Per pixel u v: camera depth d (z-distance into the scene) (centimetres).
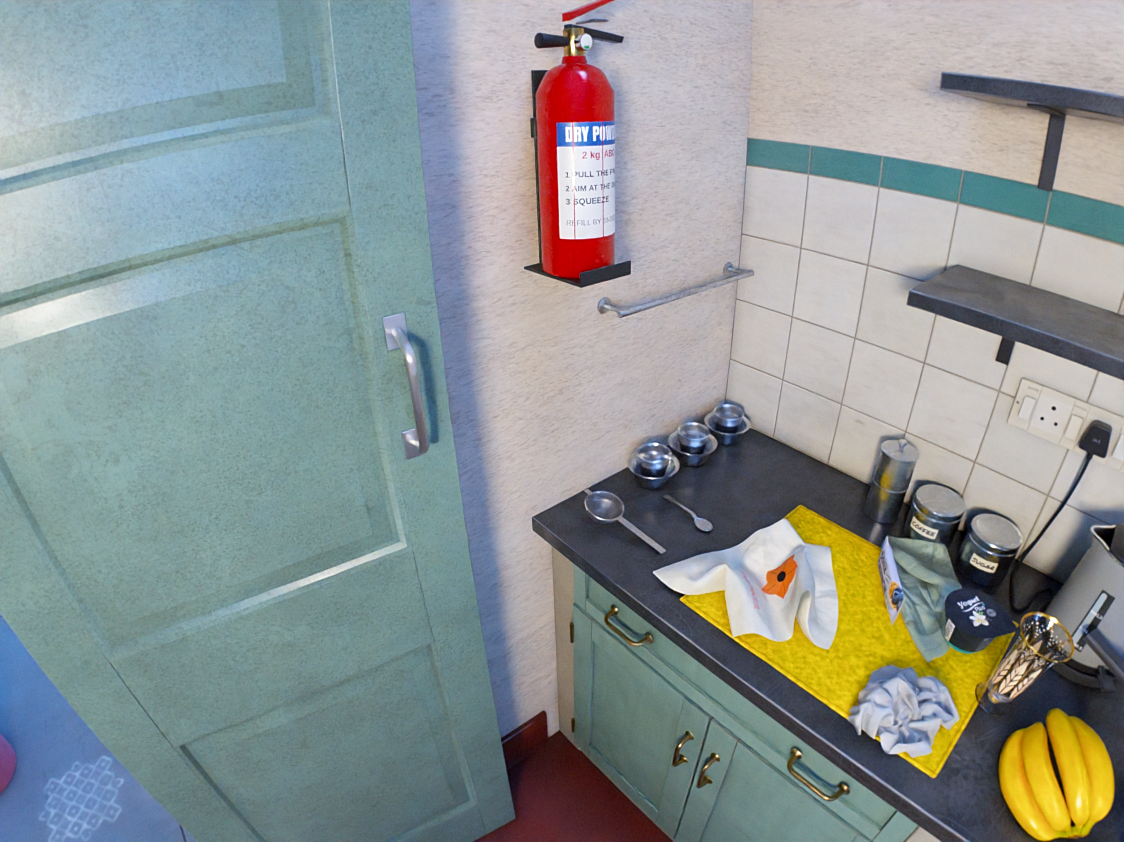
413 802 108.7
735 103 108.2
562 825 133.4
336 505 72.6
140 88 43.2
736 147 113.2
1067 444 81.8
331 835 99.7
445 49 70.4
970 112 78.7
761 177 115.2
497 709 134.7
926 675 76.4
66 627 57.3
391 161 58.9
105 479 55.1
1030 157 73.9
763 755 86.0
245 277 56.0
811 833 82.7
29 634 54.8
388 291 64.9
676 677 98.7
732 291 130.1
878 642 83.0
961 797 59.6
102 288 48.9
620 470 128.1
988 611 78.1
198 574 65.4
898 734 67.1
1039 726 60.4
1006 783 57.6
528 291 94.7
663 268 112.8
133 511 58.1
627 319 111.7
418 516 79.9
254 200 53.1
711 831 108.2
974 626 76.0
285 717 82.0
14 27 34.9
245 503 65.6
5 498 48.9
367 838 106.2
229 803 82.8
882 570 92.7
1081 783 50.4
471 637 95.9
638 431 126.9
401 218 62.2
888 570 89.7
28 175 40.9
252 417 62.2
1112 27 56.9
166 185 47.9
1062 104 51.7
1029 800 54.3
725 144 110.8
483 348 93.4
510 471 107.4
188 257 52.6
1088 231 70.3
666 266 113.1
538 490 114.0
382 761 97.9
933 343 98.0
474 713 105.5
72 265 45.7
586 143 75.7
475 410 97.1
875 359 108.9
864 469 118.6
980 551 89.3
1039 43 65.9
